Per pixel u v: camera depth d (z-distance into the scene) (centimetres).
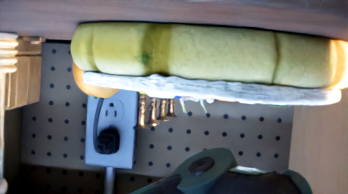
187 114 78.5
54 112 80.2
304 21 10.3
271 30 14.4
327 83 15.0
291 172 9.0
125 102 76.2
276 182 8.6
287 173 9.0
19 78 44.6
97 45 15.1
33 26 22.6
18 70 44.3
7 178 75.6
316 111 41.8
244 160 78.3
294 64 13.9
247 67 13.7
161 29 14.3
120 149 76.8
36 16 14.8
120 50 14.5
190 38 13.7
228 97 13.8
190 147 78.8
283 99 14.1
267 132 77.7
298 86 14.4
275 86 14.0
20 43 44.1
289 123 77.3
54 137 80.5
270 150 77.9
